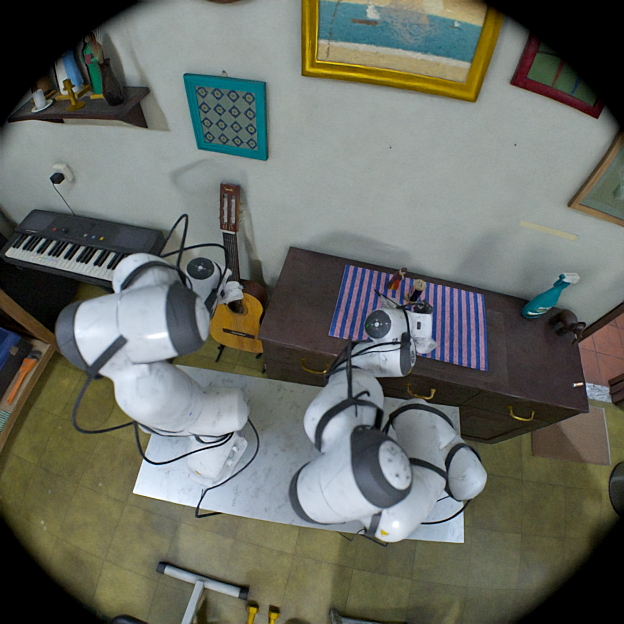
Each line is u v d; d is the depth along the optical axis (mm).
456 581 1422
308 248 1392
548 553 1480
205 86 863
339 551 1483
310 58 748
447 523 913
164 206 1363
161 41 776
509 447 1781
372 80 760
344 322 1212
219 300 1028
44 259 1286
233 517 1533
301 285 1294
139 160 1168
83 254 1307
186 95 914
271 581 1398
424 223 1141
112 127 1055
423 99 791
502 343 1212
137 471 1606
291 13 677
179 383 490
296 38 728
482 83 697
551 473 1708
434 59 690
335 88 819
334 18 660
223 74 841
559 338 1241
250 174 1129
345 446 462
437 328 1223
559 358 1193
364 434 459
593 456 1757
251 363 1960
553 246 1072
